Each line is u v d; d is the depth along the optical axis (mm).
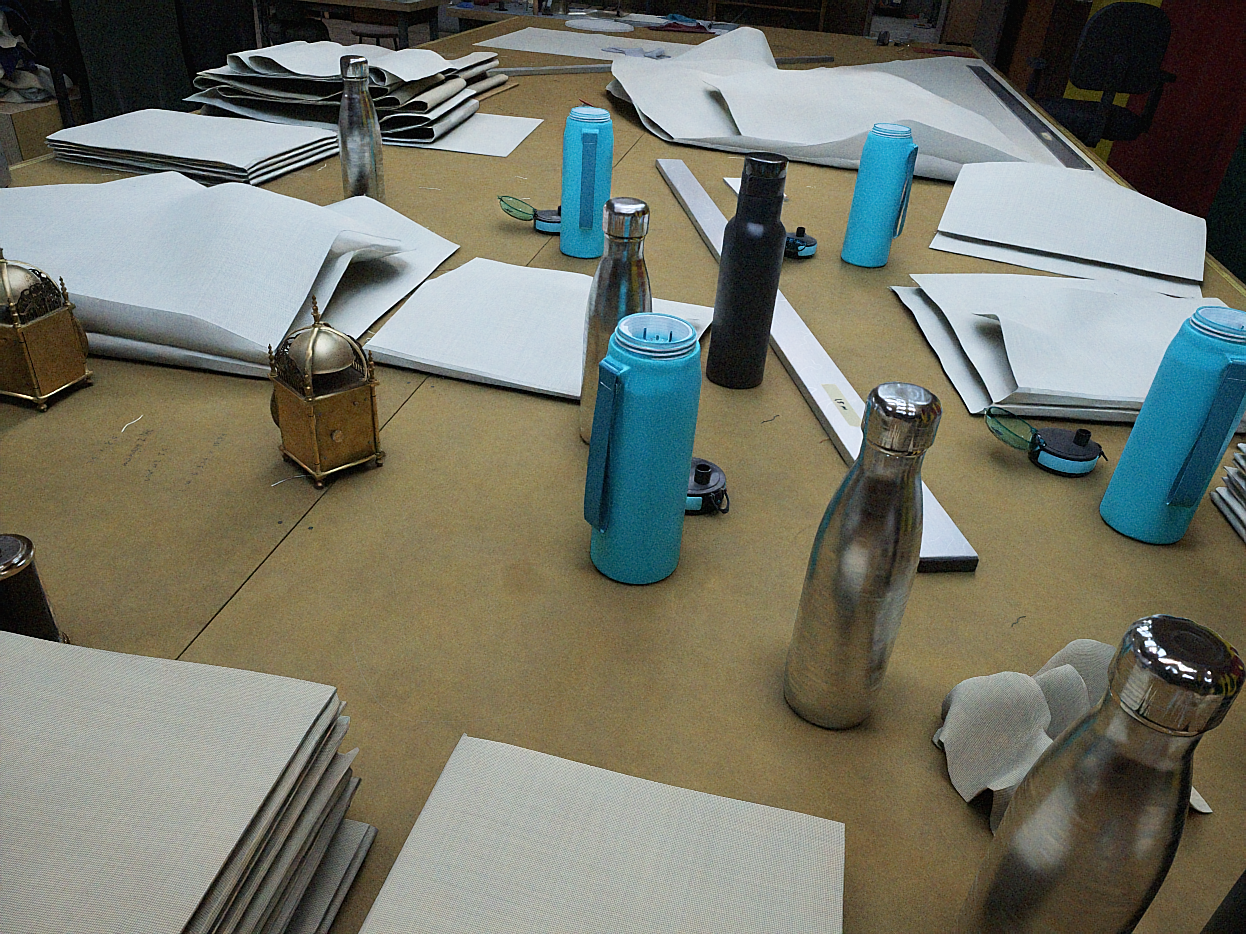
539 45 3635
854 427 1028
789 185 2010
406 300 1292
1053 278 1412
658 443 709
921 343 1293
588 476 741
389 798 585
